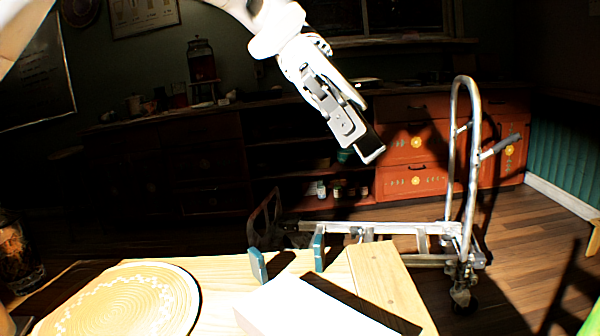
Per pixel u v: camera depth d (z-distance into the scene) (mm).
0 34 250
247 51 2252
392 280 441
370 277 456
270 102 1895
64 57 2246
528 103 1838
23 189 2725
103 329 385
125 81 2339
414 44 2104
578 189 1635
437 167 2031
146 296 456
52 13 2109
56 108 2408
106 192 2173
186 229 2280
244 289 467
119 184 2146
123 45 2237
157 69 2306
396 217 2071
